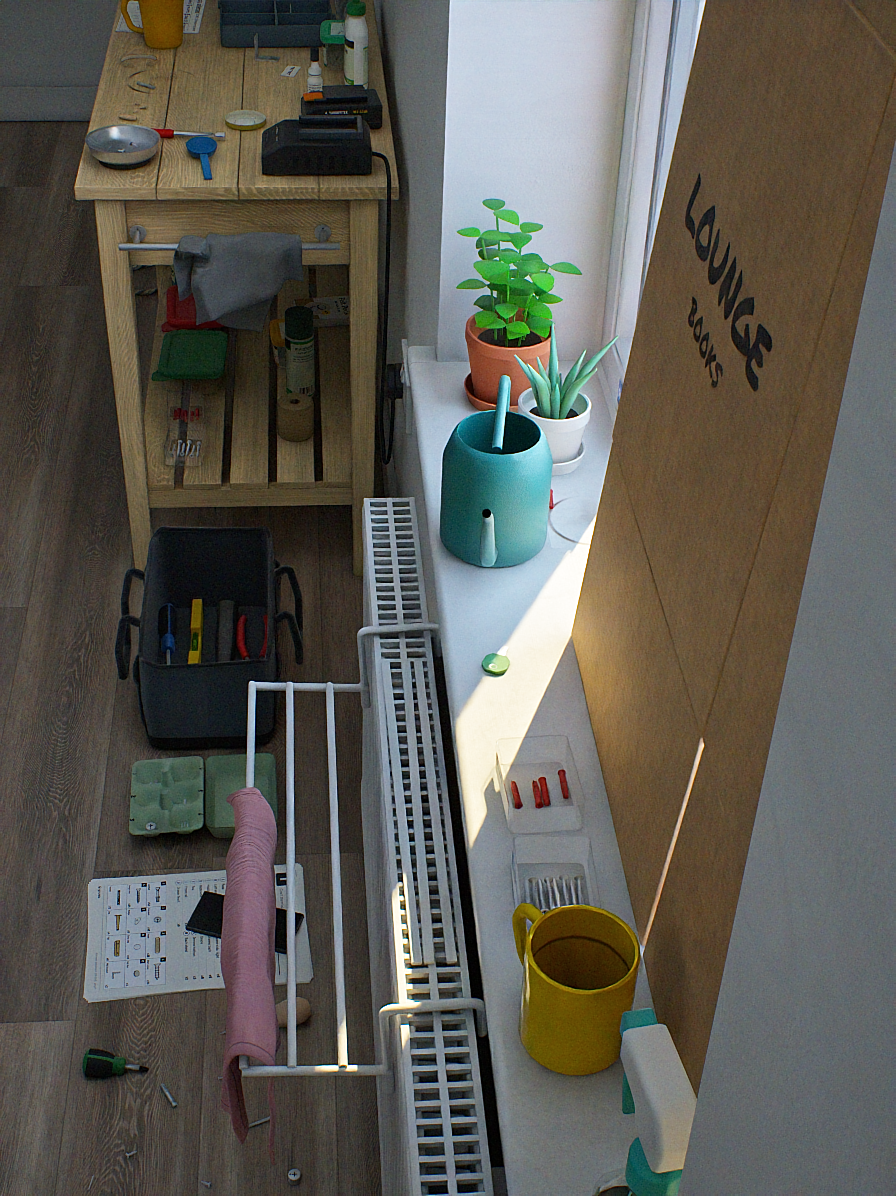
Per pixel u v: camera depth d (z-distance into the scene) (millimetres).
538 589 1663
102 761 2527
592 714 1497
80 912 2286
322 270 3432
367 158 2472
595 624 1503
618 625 1417
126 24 2992
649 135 1792
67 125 4517
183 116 2656
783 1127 585
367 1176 1974
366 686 1798
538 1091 1186
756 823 612
